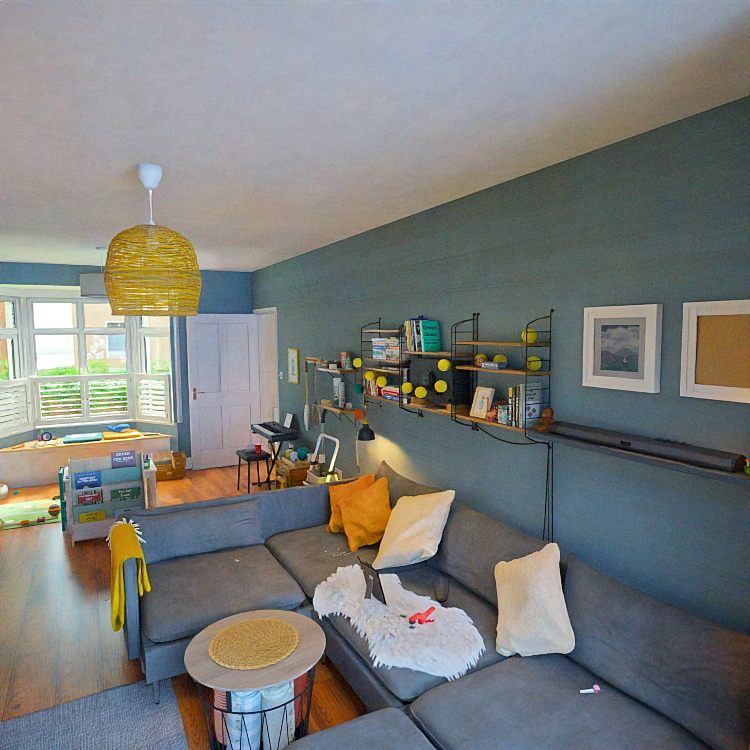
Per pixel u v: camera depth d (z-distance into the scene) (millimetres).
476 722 1917
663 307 2196
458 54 1587
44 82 1736
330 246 5045
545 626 2227
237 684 2077
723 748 1704
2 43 1498
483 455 3244
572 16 1396
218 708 2133
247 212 3676
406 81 1757
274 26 1431
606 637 2099
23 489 6265
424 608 2629
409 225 3836
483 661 2322
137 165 2600
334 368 4767
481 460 3263
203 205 3459
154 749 2334
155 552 3255
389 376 4193
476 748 1797
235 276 7283
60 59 1591
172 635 2605
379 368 4036
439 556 3095
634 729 1875
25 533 4885
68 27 1424
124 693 2697
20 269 6133
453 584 2968
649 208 2228
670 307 2170
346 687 2740
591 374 2483
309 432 5756
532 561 2400
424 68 1671
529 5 1348
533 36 1491
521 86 1800
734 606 2007
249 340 7287
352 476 4871
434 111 2002
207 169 2692
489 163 2637
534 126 2158
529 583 2329
